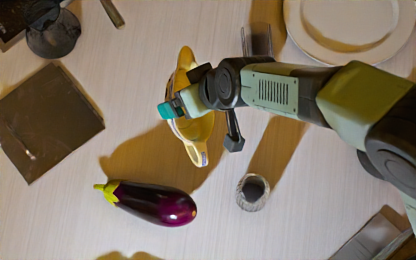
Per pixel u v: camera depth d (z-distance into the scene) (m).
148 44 1.452
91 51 1.466
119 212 1.354
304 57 1.394
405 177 0.606
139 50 1.451
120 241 1.337
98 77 1.446
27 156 1.410
